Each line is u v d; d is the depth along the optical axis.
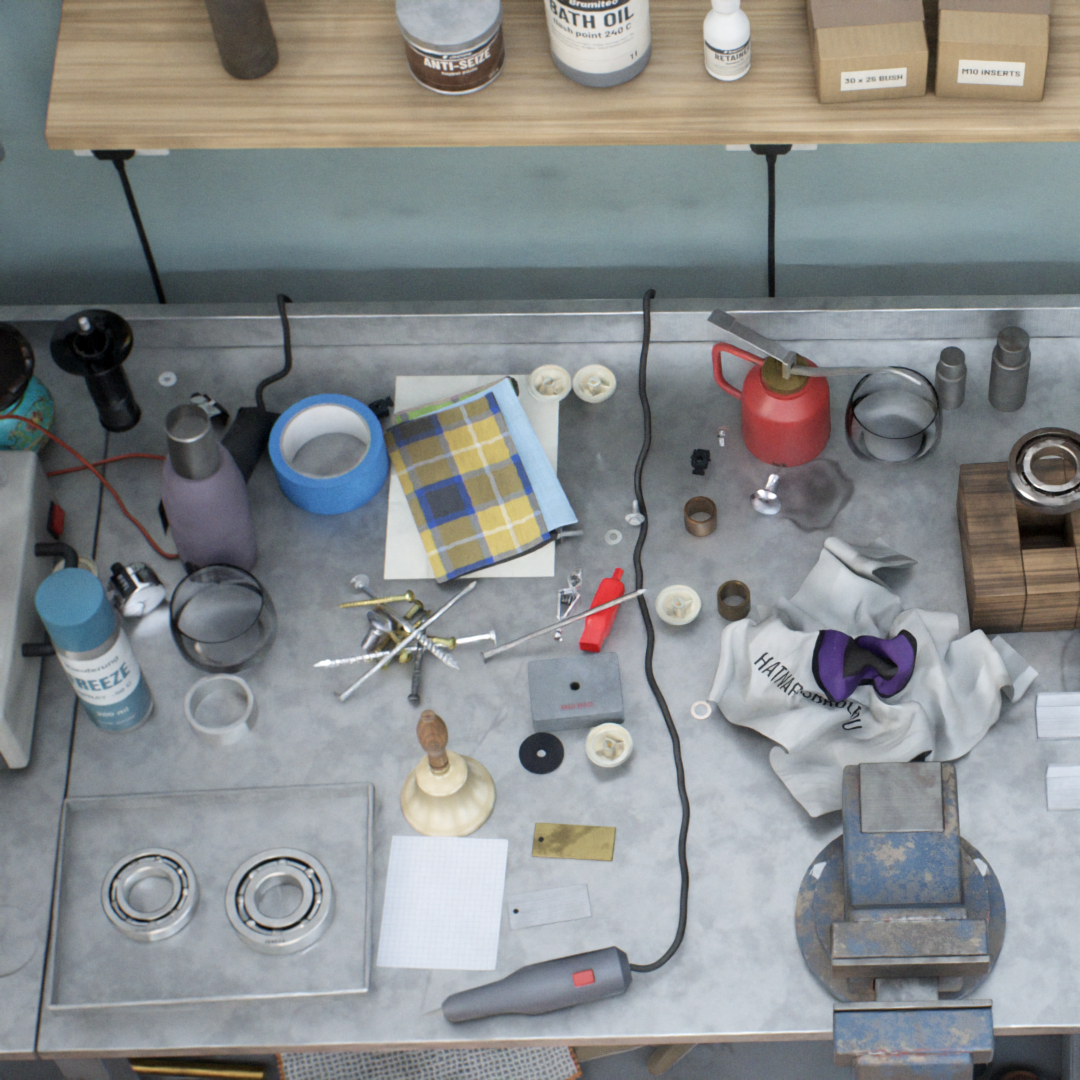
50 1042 2.390
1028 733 2.567
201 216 2.730
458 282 2.843
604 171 2.694
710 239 2.796
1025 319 2.747
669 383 2.734
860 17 2.360
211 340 2.723
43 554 2.530
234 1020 2.406
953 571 2.645
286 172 2.676
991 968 2.448
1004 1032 2.438
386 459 2.661
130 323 2.692
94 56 2.385
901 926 2.292
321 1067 3.067
